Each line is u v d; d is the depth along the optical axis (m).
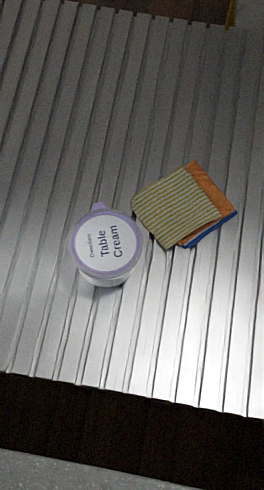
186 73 1.161
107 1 2.200
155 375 0.935
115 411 1.643
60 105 1.124
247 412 0.920
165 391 0.926
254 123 1.124
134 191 1.059
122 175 1.084
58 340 0.951
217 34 1.198
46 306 0.983
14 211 1.037
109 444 1.611
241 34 1.199
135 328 0.975
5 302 0.974
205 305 0.982
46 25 1.194
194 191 1.038
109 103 1.129
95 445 1.609
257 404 0.923
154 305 0.979
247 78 1.160
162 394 0.924
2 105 1.119
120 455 1.601
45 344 0.948
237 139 1.107
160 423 1.635
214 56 1.178
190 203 1.033
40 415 1.634
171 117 1.136
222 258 1.014
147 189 1.046
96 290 0.998
